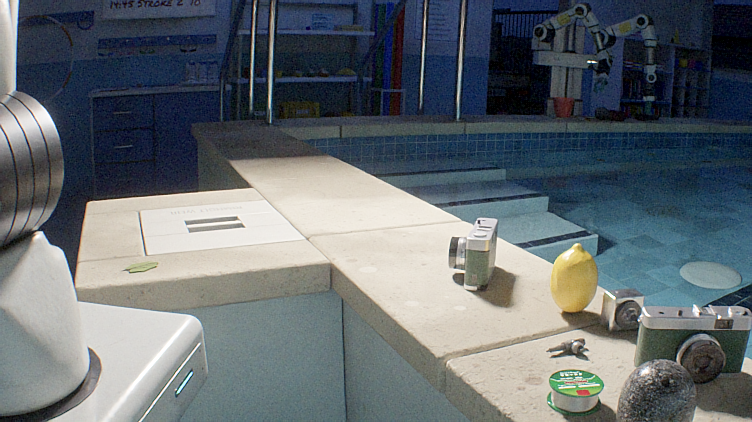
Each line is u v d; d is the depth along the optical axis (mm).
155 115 4173
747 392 580
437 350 653
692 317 595
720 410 548
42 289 402
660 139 3388
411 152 2609
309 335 931
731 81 7236
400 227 1097
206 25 4694
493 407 562
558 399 548
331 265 907
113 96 4367
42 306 394
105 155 4022
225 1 4728
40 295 397
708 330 597
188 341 557
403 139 2575
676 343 600
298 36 5153
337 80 4994
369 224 1091
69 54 4104
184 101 4272
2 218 342
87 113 4309
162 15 4453
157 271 789
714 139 3652
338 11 5287
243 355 879
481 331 702
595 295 829
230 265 840
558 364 635
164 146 4265
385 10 5320
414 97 5892
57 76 4089
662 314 600
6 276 365
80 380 420
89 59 4212
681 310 598
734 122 3933
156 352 506
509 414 544
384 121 2577
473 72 6164
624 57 7153
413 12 5670
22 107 381
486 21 6101
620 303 708
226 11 4756
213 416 870
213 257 865
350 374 962
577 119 3151
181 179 4395
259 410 911
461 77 2696
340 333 960
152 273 780
